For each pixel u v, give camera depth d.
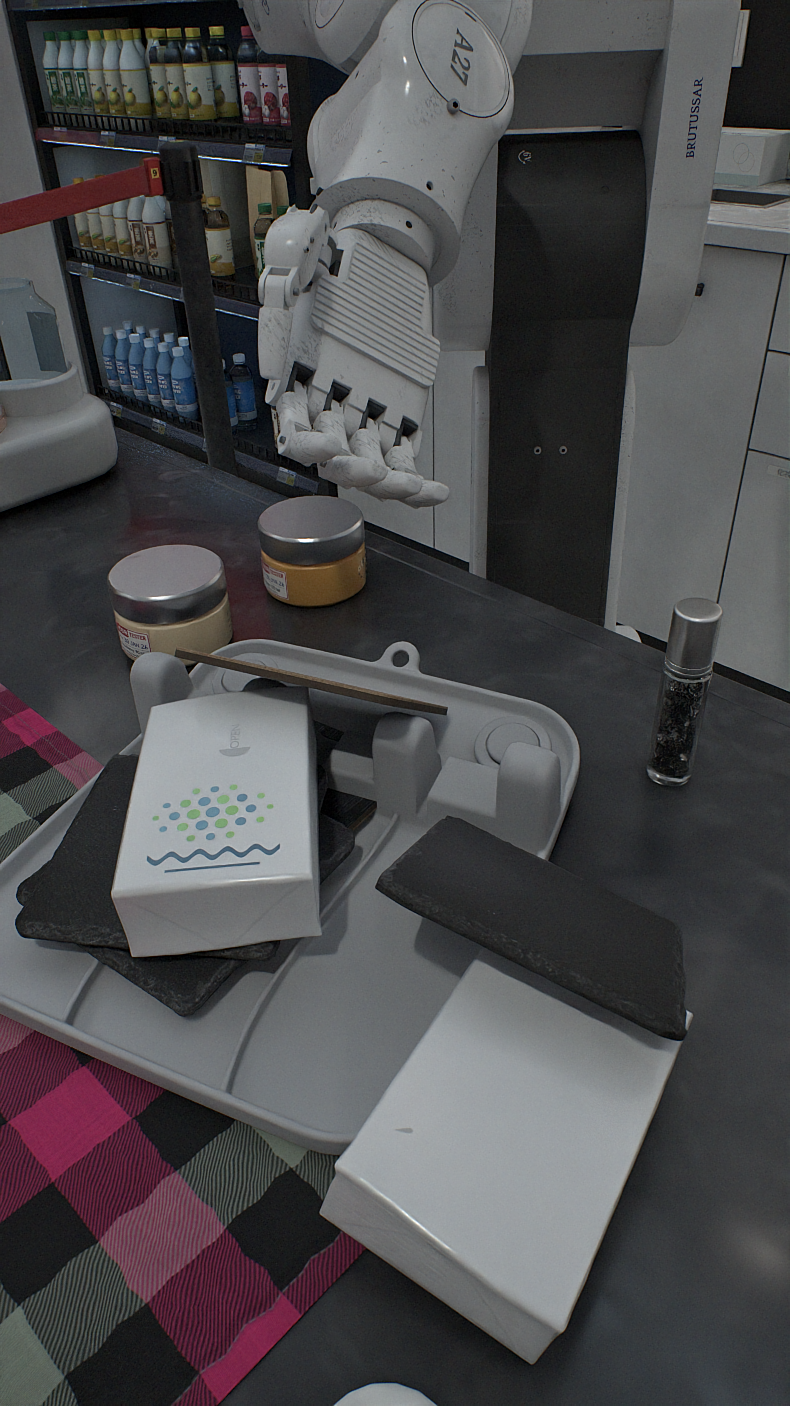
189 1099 0.310
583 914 0.324
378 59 0.466
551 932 0.296
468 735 0.436
